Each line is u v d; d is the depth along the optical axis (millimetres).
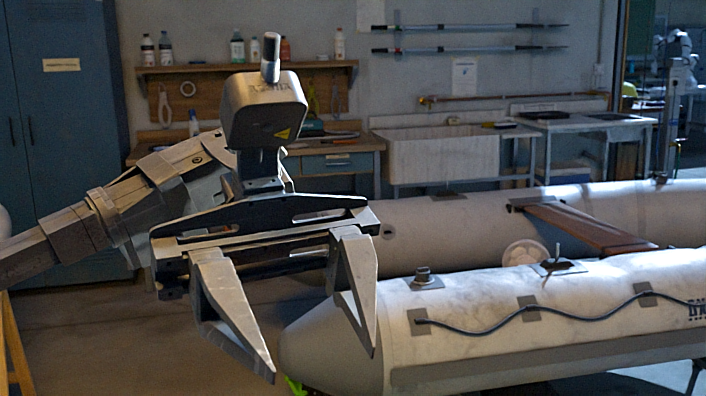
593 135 4822
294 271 431
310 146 4101
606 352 1969
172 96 4411
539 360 1921
